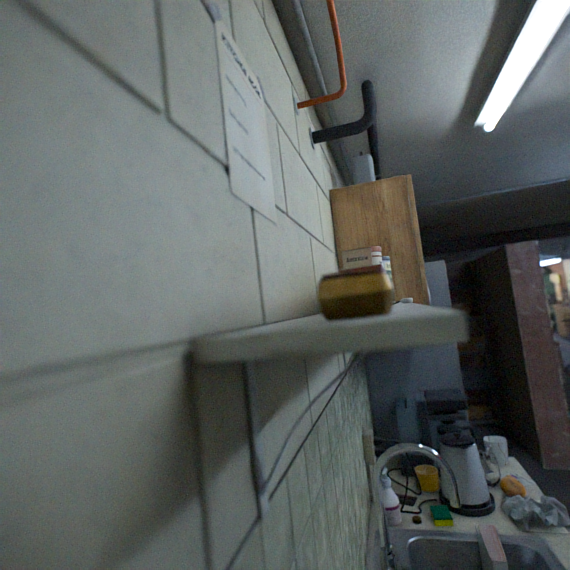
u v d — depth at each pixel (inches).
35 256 7.51
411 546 45.01
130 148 10.95
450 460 50.73
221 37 19.49
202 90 16.46
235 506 14.18
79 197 8.82
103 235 9.41
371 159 58.42
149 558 9.48
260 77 26.33
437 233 175.94
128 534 8.91
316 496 25.68
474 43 43.20
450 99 54.87
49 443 7.27
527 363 132.85
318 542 24.65
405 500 50.46
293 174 32.74
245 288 18.25
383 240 52.74
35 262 7.50
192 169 14.54
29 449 6.88
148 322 10.68
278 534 18.05
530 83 53.37
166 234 12.18
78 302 8.38
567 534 43.77
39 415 7.14
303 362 27.17
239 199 19.08
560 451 129.01
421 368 70.60
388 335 10.87
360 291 14.06
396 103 54.16
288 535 19.37
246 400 16.49
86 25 9.86
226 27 20.64
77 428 7.91
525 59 42.45
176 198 13.09
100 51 10.23
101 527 8.19
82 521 7.76
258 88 25.16
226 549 13.13
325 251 44.43
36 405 7.11
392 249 52.35
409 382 71.04
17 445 6.69
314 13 35.93
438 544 44.93
